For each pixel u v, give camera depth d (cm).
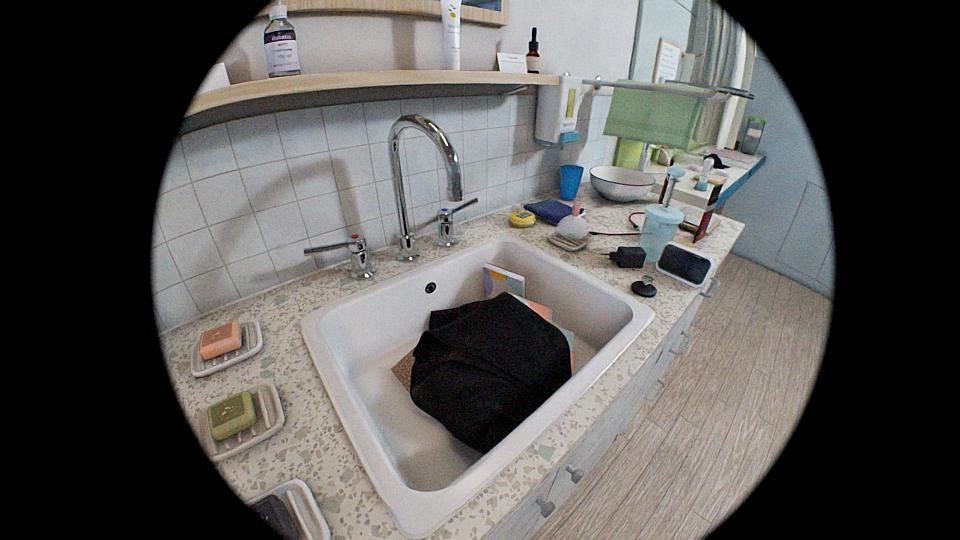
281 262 53.0
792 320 170.3
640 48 99.4
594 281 57.4
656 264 61.7
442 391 45.3
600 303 56.5
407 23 50.4
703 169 107.1
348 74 39.0
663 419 119.9
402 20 49.6
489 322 52.7
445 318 64.8
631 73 103.6
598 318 57.8
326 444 30.7
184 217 39.1
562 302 63.8
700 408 123.3
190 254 41.7
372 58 49.5
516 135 79.4
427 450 43.3
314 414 33.6
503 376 47.0
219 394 34.1
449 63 52.7
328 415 33.6
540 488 44.4
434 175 67.8
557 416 34.3
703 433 113.3
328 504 25.5
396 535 24.0
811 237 190.6
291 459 28.8
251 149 42.5
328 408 34.4
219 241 44.3
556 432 33.1
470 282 68.5
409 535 23.9
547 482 46.0
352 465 29.1
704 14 120.1
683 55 123.5
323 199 53.8
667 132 82.2
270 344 42.2
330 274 58.0
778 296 192.3
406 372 52.8
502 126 74.9
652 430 116.0
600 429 59.3
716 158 148.0
